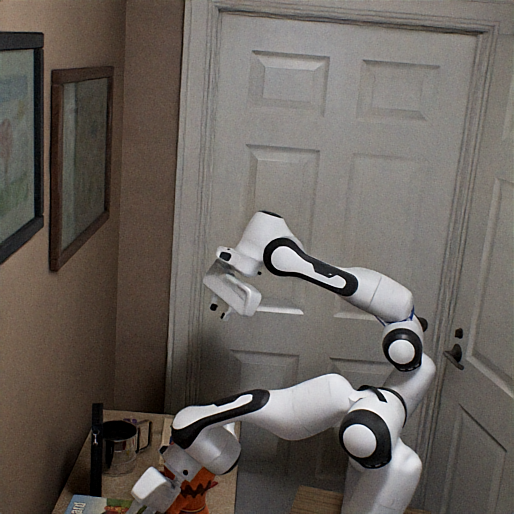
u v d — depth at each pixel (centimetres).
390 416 151.0
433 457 286.0
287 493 315.1
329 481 313.3
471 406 259.5
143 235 277.8
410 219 284.1
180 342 287.1
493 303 247.4
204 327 296.1
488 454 249.0
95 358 252.1
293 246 194.8
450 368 274.2
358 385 301.9
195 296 282.6
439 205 281.7
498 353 244.1
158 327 287.3
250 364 300.2
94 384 254.0
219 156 278.2
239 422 252.8
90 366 244.9
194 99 262.9
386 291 199.1
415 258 287.3
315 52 267.8
